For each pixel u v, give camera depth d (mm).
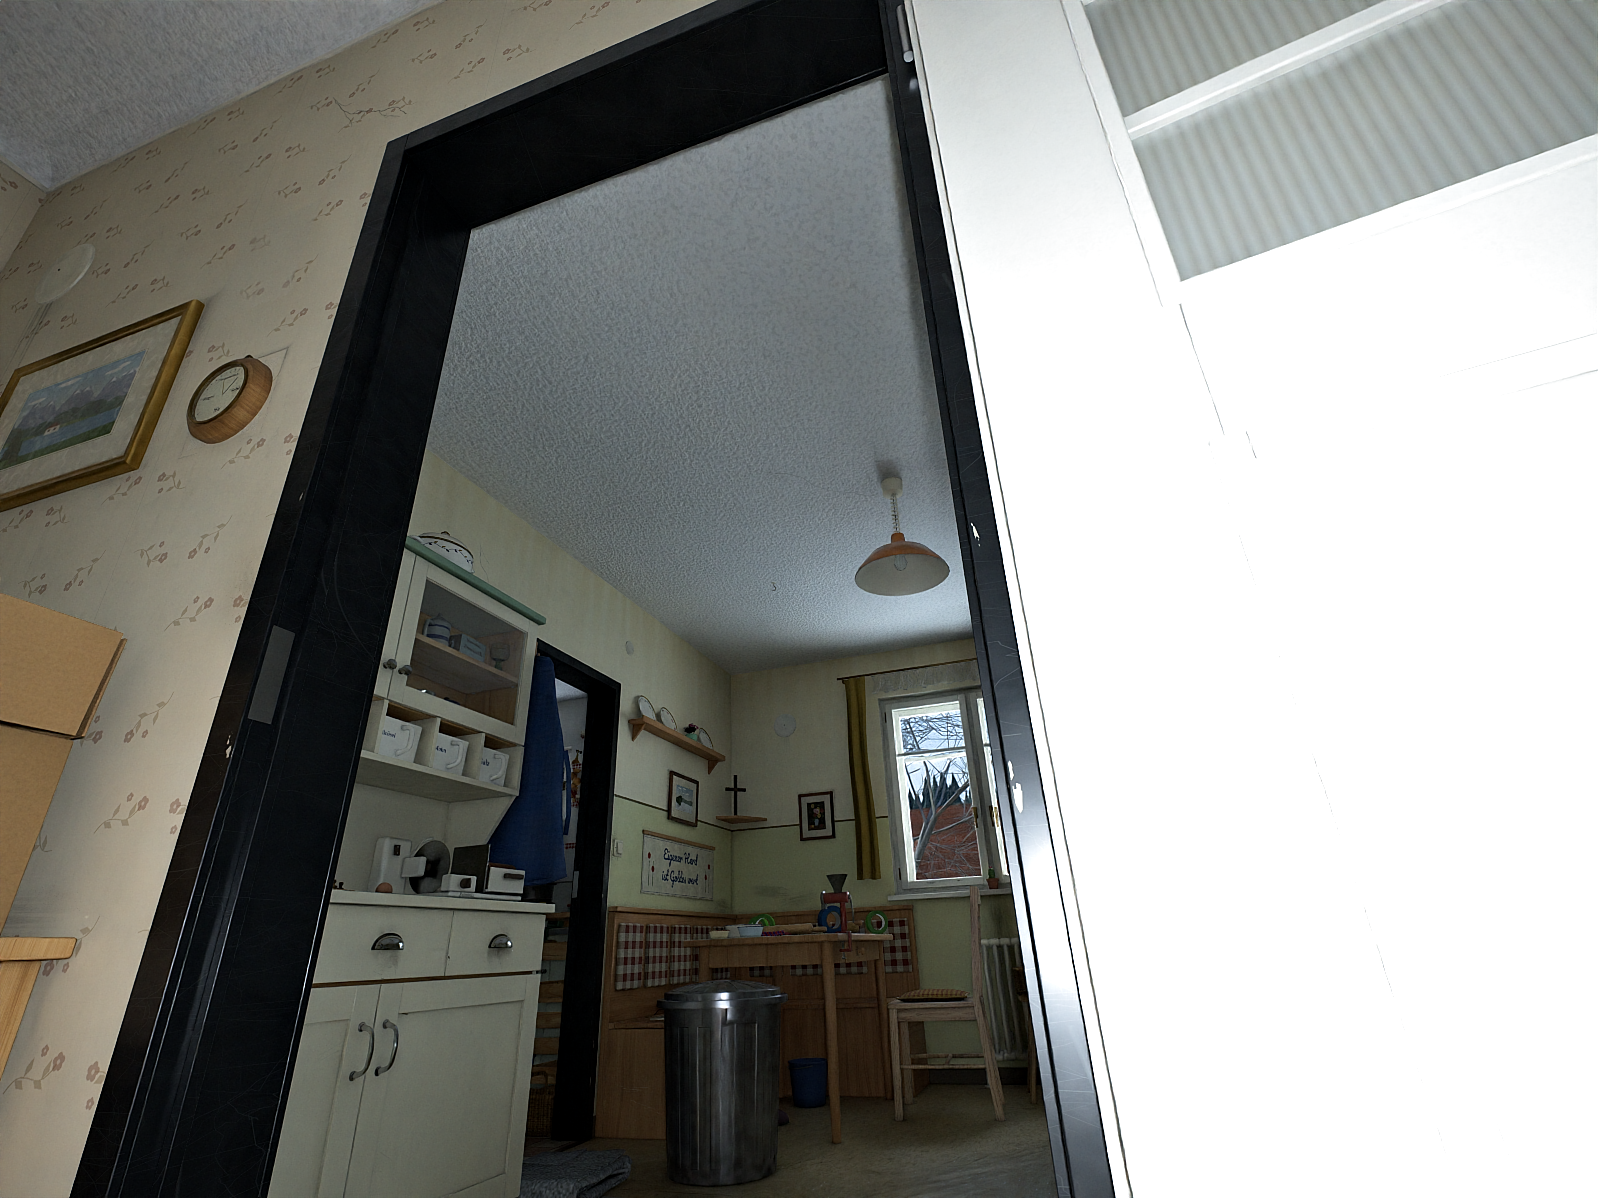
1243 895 431
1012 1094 3837
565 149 1351
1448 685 424
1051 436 596
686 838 4561
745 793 5274
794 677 5505
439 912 2104
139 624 1057
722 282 2357
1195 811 457
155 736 951
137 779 930
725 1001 2697
